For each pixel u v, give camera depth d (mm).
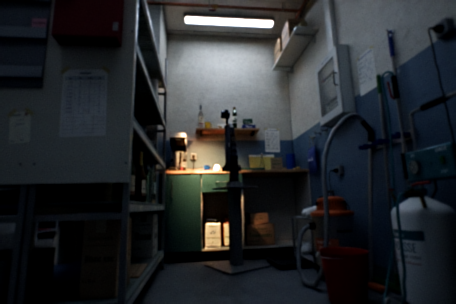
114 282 1235
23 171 1173
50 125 1223
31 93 1240
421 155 1342
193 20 3462
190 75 3765
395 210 1265
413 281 1159
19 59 1258
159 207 2307
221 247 3004
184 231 2900
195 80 3760
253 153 3658
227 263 2703
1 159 1172
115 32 1258
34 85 1243
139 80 1828
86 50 1309
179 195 2965
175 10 3398
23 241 1143
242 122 3723
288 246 3017
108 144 1237
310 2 3160
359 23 2219
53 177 1183
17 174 1168
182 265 2746
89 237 1261
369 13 2092
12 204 1195
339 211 2065
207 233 3054
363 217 2174
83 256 1243
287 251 3035
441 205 1169
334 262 1541
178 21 3602
